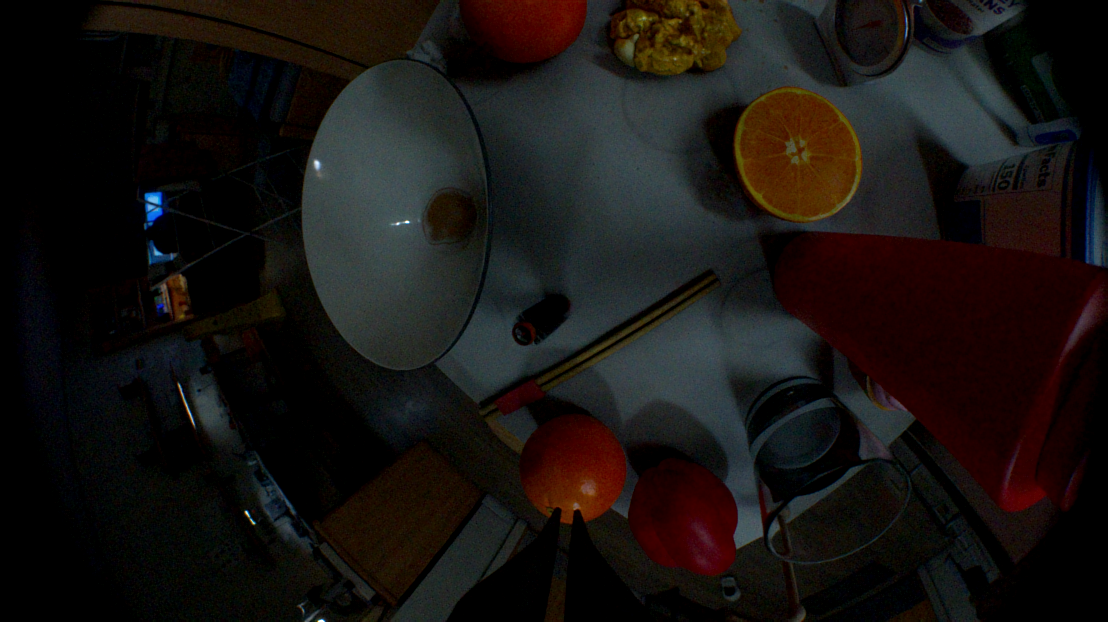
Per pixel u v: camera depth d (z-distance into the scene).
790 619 0.081
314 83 0.760
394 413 1.601
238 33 0.097
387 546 0.957
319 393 2.068
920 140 0.091
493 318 0.232
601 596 0.060
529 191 0.197
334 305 0.189
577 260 0.196
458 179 0.203
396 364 0.166
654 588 1.224
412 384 1.447
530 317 0.158
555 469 0.160
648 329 0.185
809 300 0.106
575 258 0.196
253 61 0.644
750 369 0.169
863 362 0.069
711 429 0.187
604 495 0.157
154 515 0.684
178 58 0.978
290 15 0.120
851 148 0.095
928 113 0.082
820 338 0.147
